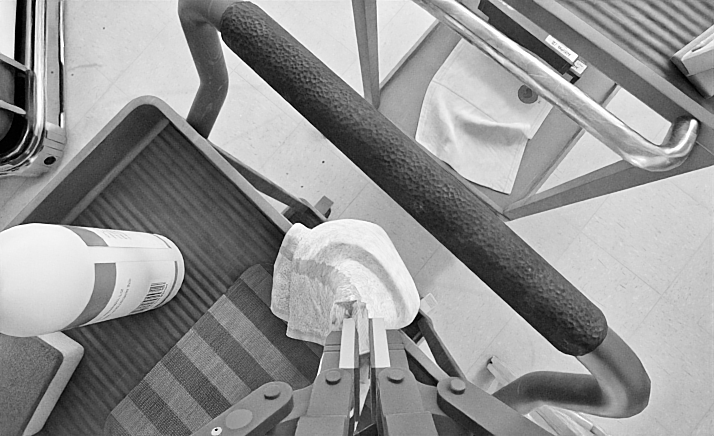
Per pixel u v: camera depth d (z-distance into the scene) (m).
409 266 1.143
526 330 1.103
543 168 0.954
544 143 0.961
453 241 0.196
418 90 0.995
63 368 0.336
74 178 0.345
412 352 0.302
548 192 0.683
